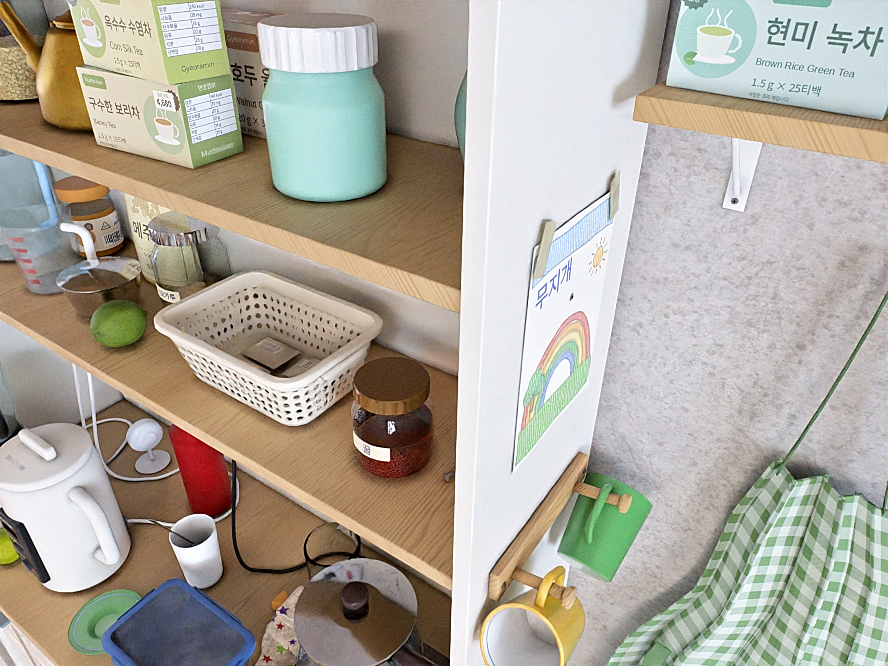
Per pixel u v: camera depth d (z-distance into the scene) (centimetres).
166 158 61.6
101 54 60.4
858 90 40.0
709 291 61.8
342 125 50.5
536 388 53.4
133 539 115.7
